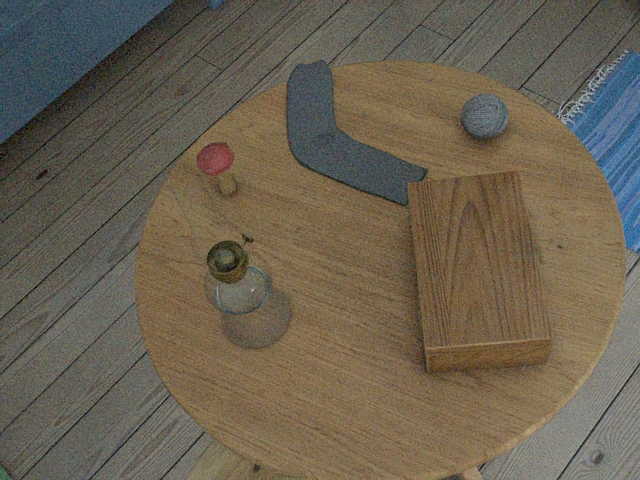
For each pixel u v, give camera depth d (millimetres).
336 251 1197
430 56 2397
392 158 1268
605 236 1131
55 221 2294
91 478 1839
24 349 2069
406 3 2547
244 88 2460
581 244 1130
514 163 1229
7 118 2264
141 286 1224
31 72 2243
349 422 1044
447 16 2480
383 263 1170
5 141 2517
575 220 1154
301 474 1019
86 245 2226
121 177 2344
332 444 1032
